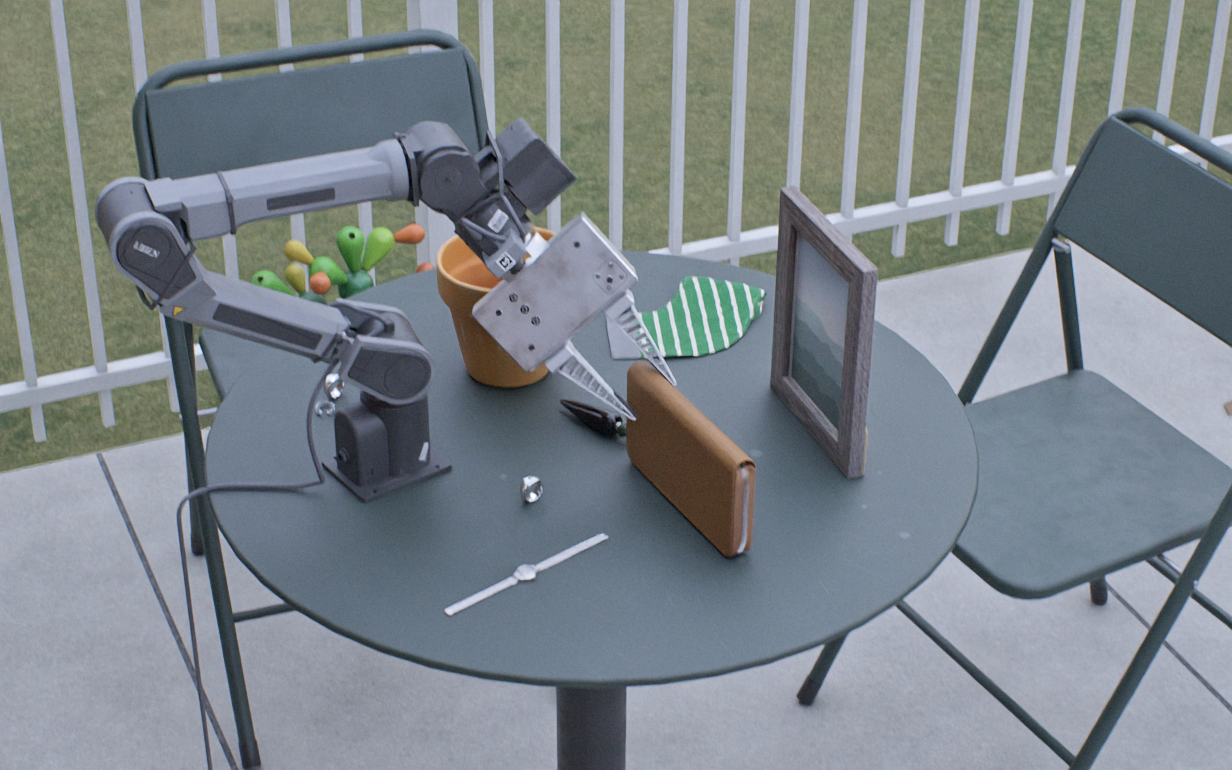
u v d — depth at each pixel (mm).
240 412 2237
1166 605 2532
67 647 3044
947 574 3209
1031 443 2708
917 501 2117
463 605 1972
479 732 2909
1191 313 2572
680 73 3541
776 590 1998
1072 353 2855
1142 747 2891
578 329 2086
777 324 2238
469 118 2875
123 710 2934
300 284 2743
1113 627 3106
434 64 2858
